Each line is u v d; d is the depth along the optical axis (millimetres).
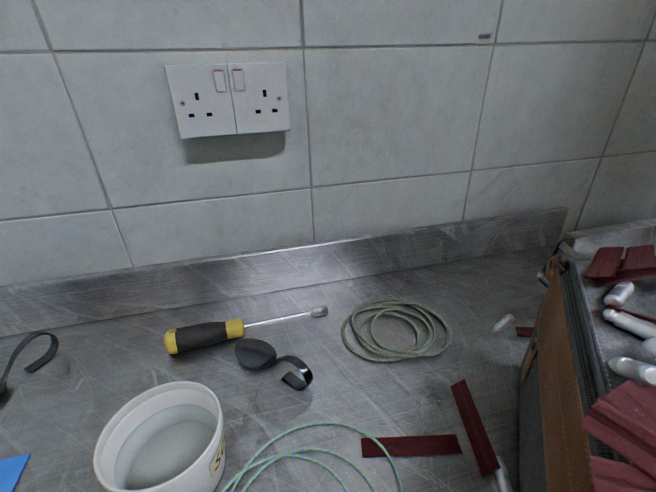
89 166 478
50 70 419
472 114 587
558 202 735
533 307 538
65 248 522
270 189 560
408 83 535
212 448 290
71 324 518
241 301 564
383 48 502
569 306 296
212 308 549
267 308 547
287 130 485
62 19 400
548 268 374
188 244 569
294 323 516
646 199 801
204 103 442
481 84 566
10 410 397
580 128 658
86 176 483
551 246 700
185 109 440
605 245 718
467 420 372
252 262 545
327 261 581
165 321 524
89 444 361
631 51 608
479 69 553
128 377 435
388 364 446
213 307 551
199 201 540
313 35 471
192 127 452
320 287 593
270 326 512
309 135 535
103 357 464
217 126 459
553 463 240
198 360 457
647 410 178
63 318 510
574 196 739
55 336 463
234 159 523
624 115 669
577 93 620
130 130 470
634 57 615
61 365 453
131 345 482
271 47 466
